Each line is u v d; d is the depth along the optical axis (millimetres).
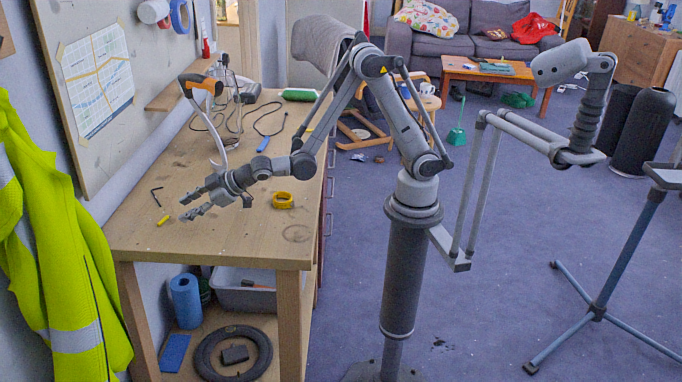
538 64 638
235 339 1653
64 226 821
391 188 3128
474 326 2101
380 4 6747
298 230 1201
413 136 1134
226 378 1485
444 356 1952
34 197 758
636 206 3048
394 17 5233
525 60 4973
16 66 844
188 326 1672
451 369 1897
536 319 2151
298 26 3614
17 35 842
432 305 2206
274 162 1107
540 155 3655
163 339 1652
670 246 2679
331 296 2233
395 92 1076
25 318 831
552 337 2060
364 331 2054
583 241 2691
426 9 5134
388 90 1064
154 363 1391
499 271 2436
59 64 922
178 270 1777
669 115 3135
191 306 1633
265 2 3302
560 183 3277
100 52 1072
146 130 1351
